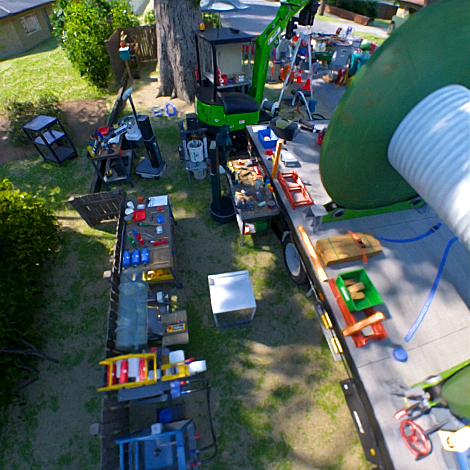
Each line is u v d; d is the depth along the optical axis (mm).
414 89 1581
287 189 3099
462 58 1388
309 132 4237
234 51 4188
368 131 1858
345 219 2919
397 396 1754
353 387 1987
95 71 7425
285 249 3472
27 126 4438
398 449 1532
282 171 3518
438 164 1571
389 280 2415
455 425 1365
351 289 2181
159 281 3256
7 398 2130
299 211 3019
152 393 2172
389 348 1999
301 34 5664
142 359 2018
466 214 1428
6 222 2622
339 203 2664
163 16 5739
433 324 2113
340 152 2002
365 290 2191
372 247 2497
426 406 1448
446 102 1537
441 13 1123
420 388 1616
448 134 1488
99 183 4707
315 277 2458
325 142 1908
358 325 1835
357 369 1896
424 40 1275
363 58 7662
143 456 2148
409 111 1747
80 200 3647
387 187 2587
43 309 3175
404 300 2274
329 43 10538
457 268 2489
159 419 2423
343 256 2431
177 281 3226
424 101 1660
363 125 1798
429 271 2472
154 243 2938
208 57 7022
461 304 2223
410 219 2946
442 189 1581
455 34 1237
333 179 2289
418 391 1605
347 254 2446
